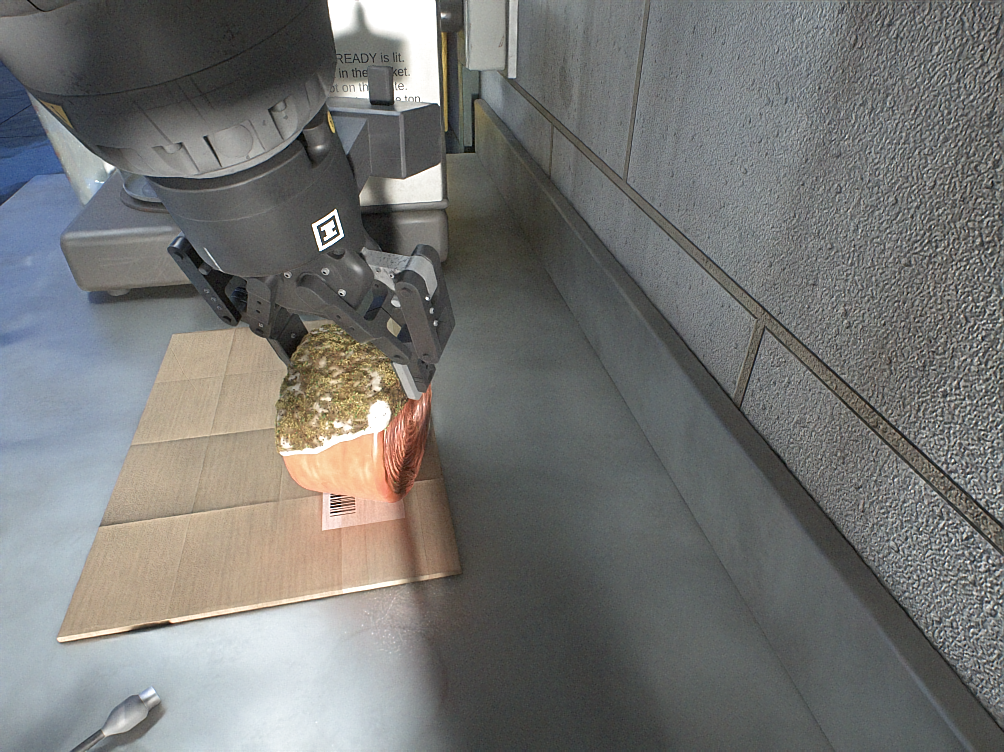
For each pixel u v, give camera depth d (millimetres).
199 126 192
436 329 316
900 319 246
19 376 509
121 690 305
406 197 608
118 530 378
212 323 578
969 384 220
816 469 305
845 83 259
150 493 402
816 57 274
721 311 374
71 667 314
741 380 361
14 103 4767
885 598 260
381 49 529
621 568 366
